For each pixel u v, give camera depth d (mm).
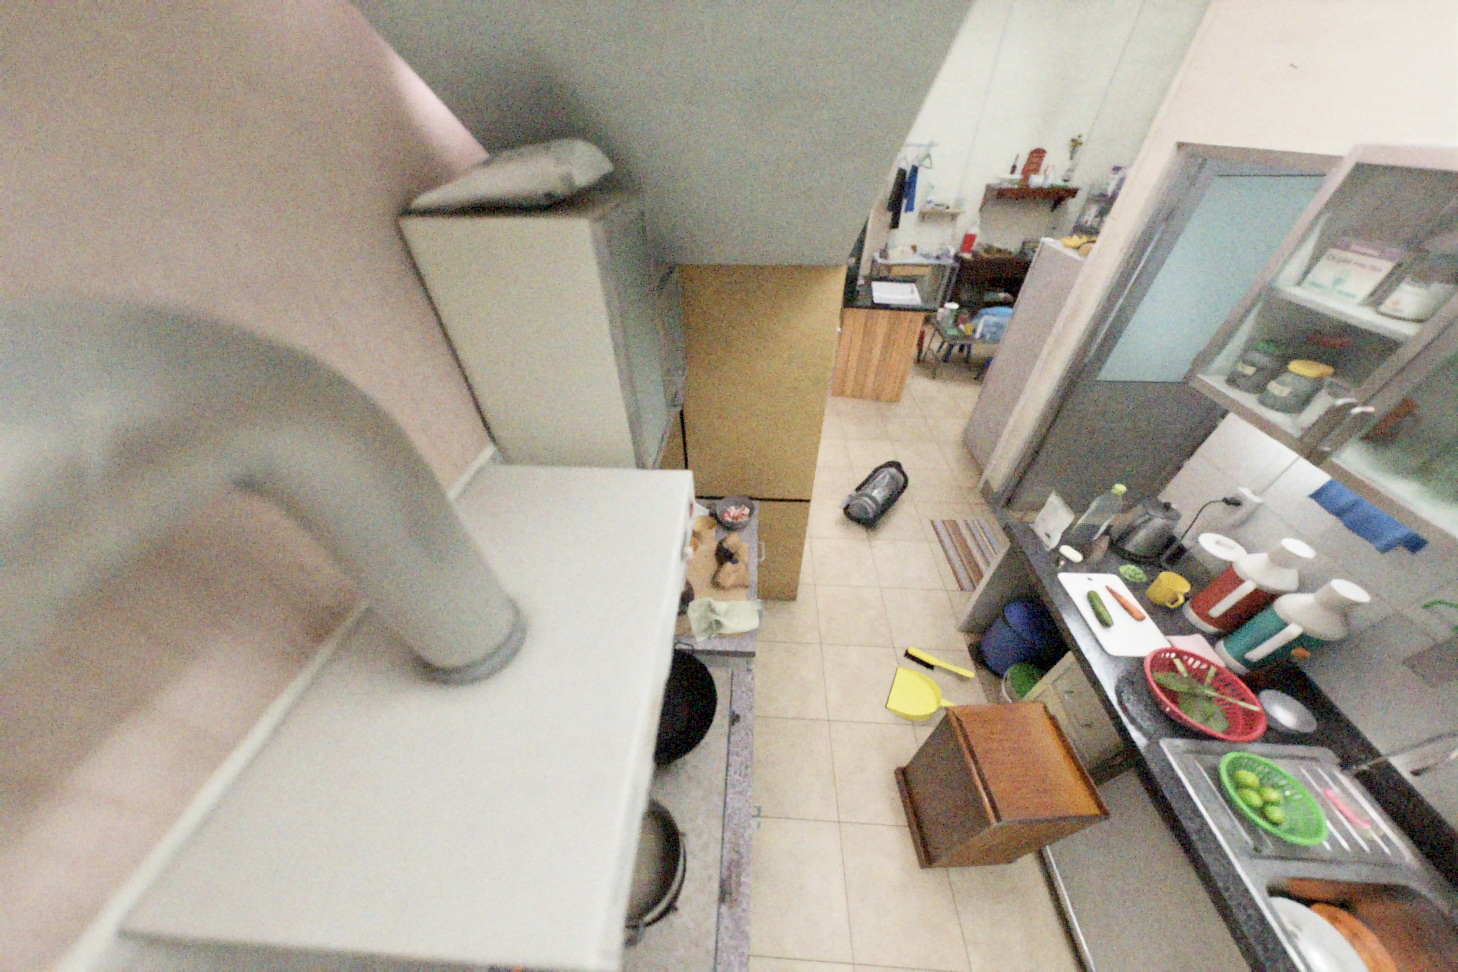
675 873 1057
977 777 1312
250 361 268
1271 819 1100
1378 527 1165
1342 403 1019
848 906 1616
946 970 1495
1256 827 1113
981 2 4144
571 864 445
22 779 366
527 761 515
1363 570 1237
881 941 1548
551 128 814
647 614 664
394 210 719
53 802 383
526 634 640
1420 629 1128
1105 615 1519
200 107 468
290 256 562
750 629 1529
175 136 449
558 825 469
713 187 989
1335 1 1344
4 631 158
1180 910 1143
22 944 369
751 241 1248
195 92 464
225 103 490
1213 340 1340
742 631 1518
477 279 762
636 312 930
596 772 506
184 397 225
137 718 435
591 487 887
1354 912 1122
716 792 1219
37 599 167
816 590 2672
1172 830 1143
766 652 2371
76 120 384
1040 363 2678
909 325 3883
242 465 265
